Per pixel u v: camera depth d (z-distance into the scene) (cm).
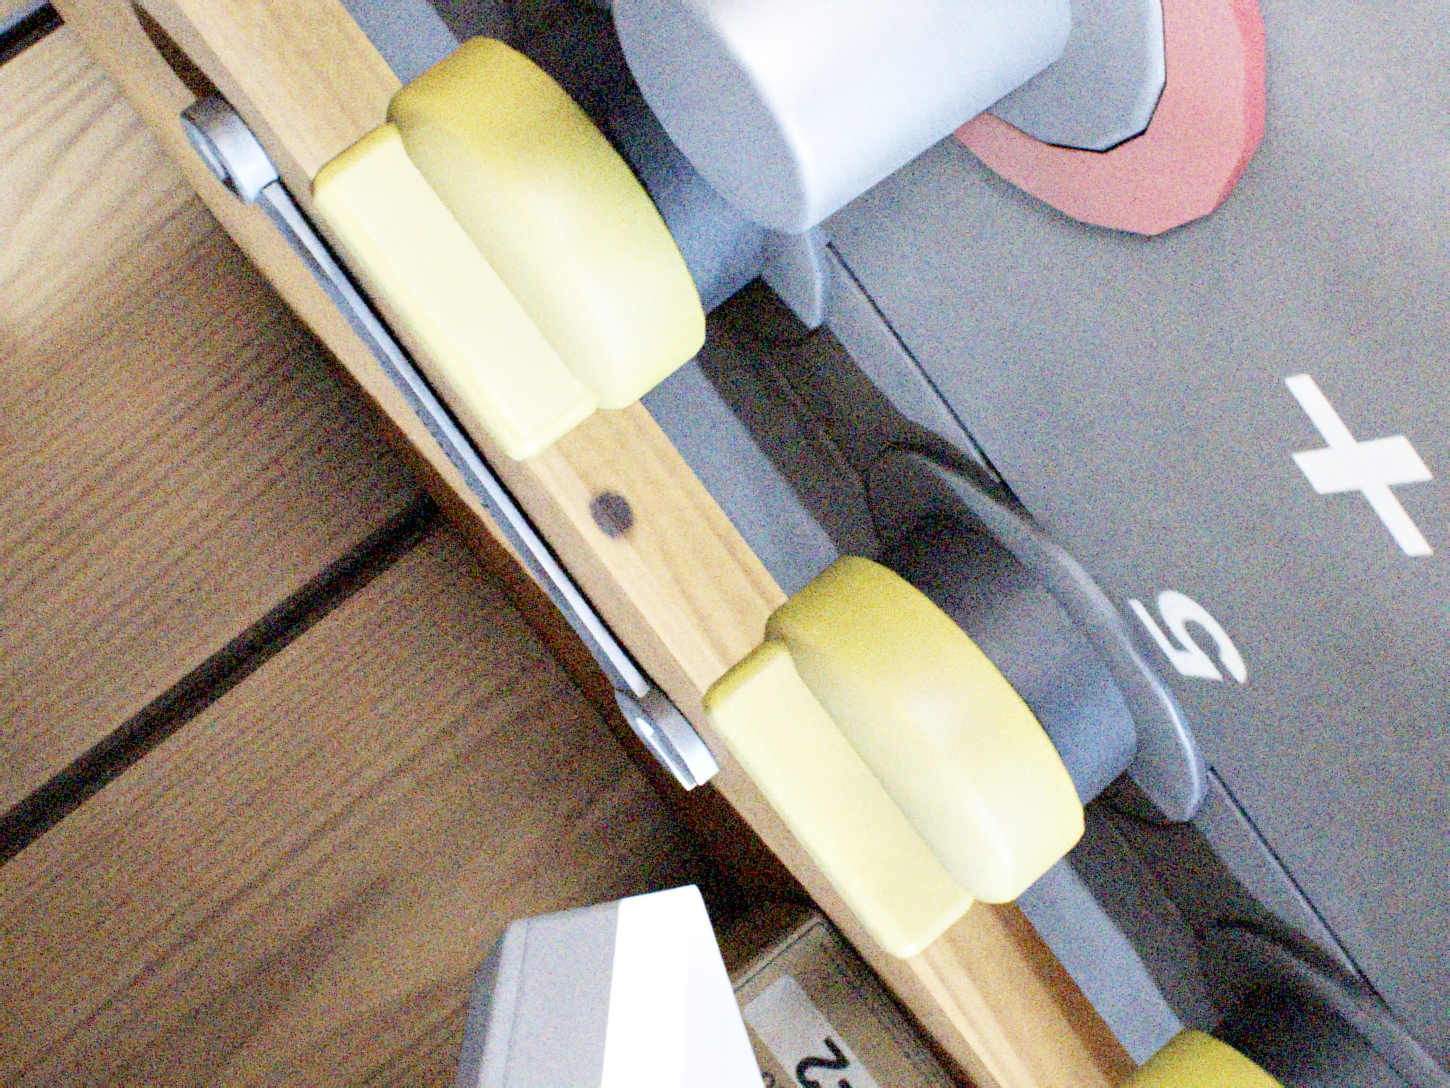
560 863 56.0
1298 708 17.1
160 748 53.6
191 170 52.4
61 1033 52.8
